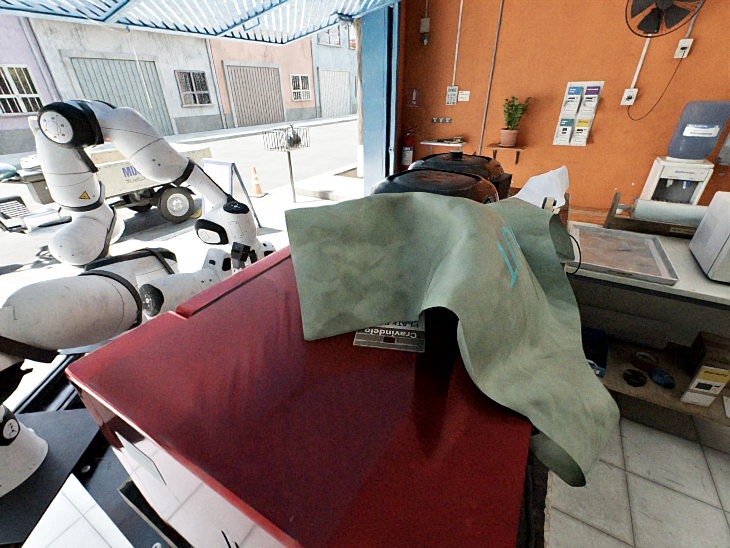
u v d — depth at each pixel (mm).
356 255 333
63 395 926
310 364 303
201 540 331
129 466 359
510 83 3103
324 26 3079
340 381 285
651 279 1227
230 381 287
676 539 1225
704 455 1500
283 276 448
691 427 1623
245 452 230
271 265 479
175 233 3970
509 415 253
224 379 289
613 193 3074
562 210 1521
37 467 708
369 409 260
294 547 185
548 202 1300
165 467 261
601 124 2904
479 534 186
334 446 233
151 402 269
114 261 586
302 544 184
